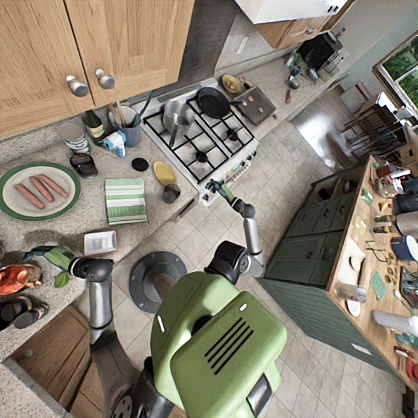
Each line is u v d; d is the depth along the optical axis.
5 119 0.298
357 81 4.820
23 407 0.506
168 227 1.746
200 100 1.169
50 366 0.701
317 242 1.705
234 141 1.240
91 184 0.763
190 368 0.226
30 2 0.218
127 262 1.502
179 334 0.377
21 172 0.660
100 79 0.338
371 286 1.386
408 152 3.040
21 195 0.648
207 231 1.914
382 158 4.915
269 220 2.355
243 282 1.907
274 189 2.592
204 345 0.246
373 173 2.097
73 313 1.133
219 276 0.462
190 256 1.749
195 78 1.132
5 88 0.269
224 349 0.240
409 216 1.828
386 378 2.361
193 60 0.980
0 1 0.206
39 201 0.651
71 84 0.307
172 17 0.372
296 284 1.466
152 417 0.341
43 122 0.348
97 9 0.270
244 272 0.586
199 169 1.046
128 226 0.773
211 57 1.078
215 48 1.036
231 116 1.274
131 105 0.895
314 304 1.466
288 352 1.874
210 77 1.264
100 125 0.732
